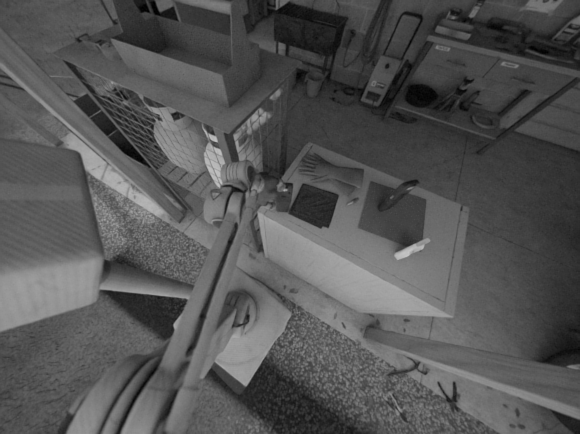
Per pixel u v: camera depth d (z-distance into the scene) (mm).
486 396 1278
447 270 769
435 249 808
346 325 1454
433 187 2046
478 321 1477
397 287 739
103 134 971
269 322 729
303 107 2631
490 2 1754
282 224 852
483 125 2131
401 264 778
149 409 190
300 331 1431
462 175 2125
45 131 2107
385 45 2335
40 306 195
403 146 2316
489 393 1285
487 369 608
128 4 570
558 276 1639
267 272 1625
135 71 631
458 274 763
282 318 733
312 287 1575
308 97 2734
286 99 774
